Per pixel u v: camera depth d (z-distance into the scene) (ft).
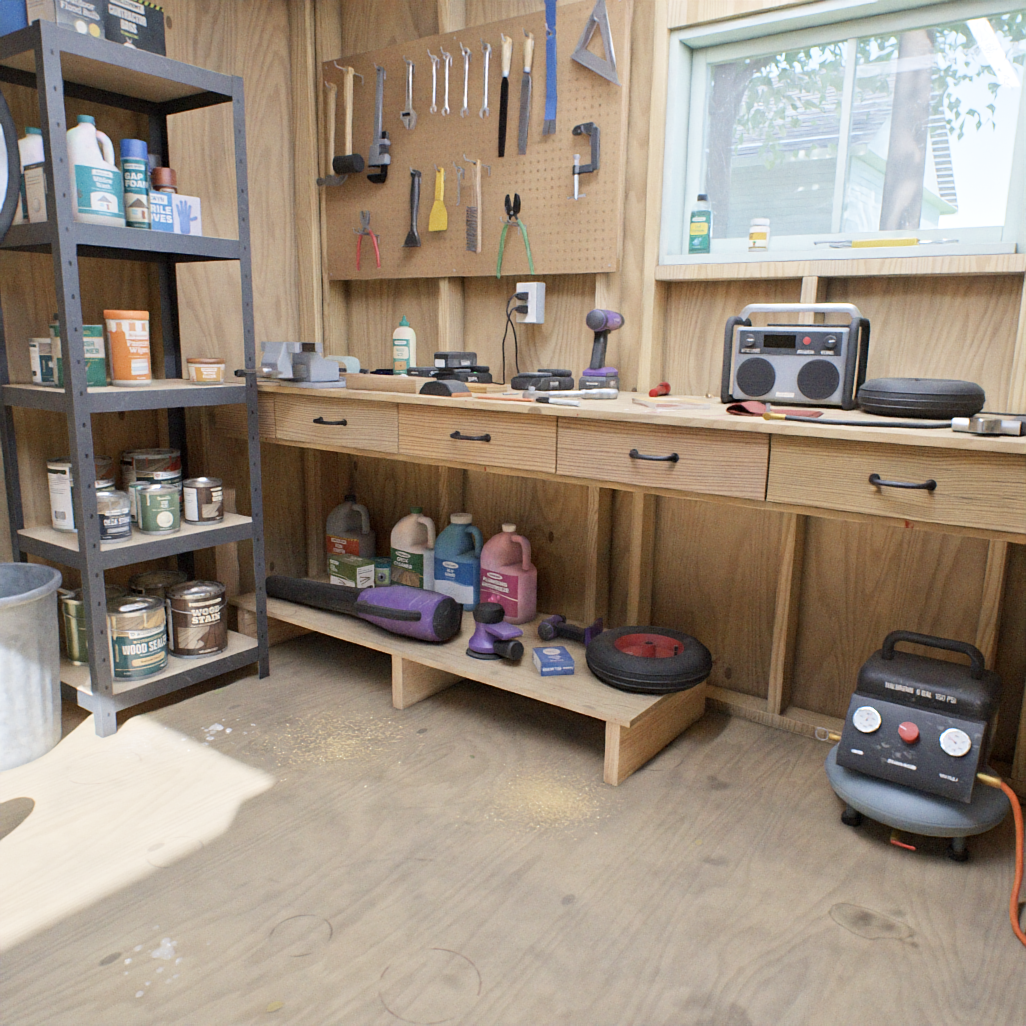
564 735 7.670
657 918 5.288
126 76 7.545
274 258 10.151
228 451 9.311
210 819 6.263
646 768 7.113
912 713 5.913
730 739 7.651
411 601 8.067
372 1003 4.580
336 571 9.708
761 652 8.169
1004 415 6.334
